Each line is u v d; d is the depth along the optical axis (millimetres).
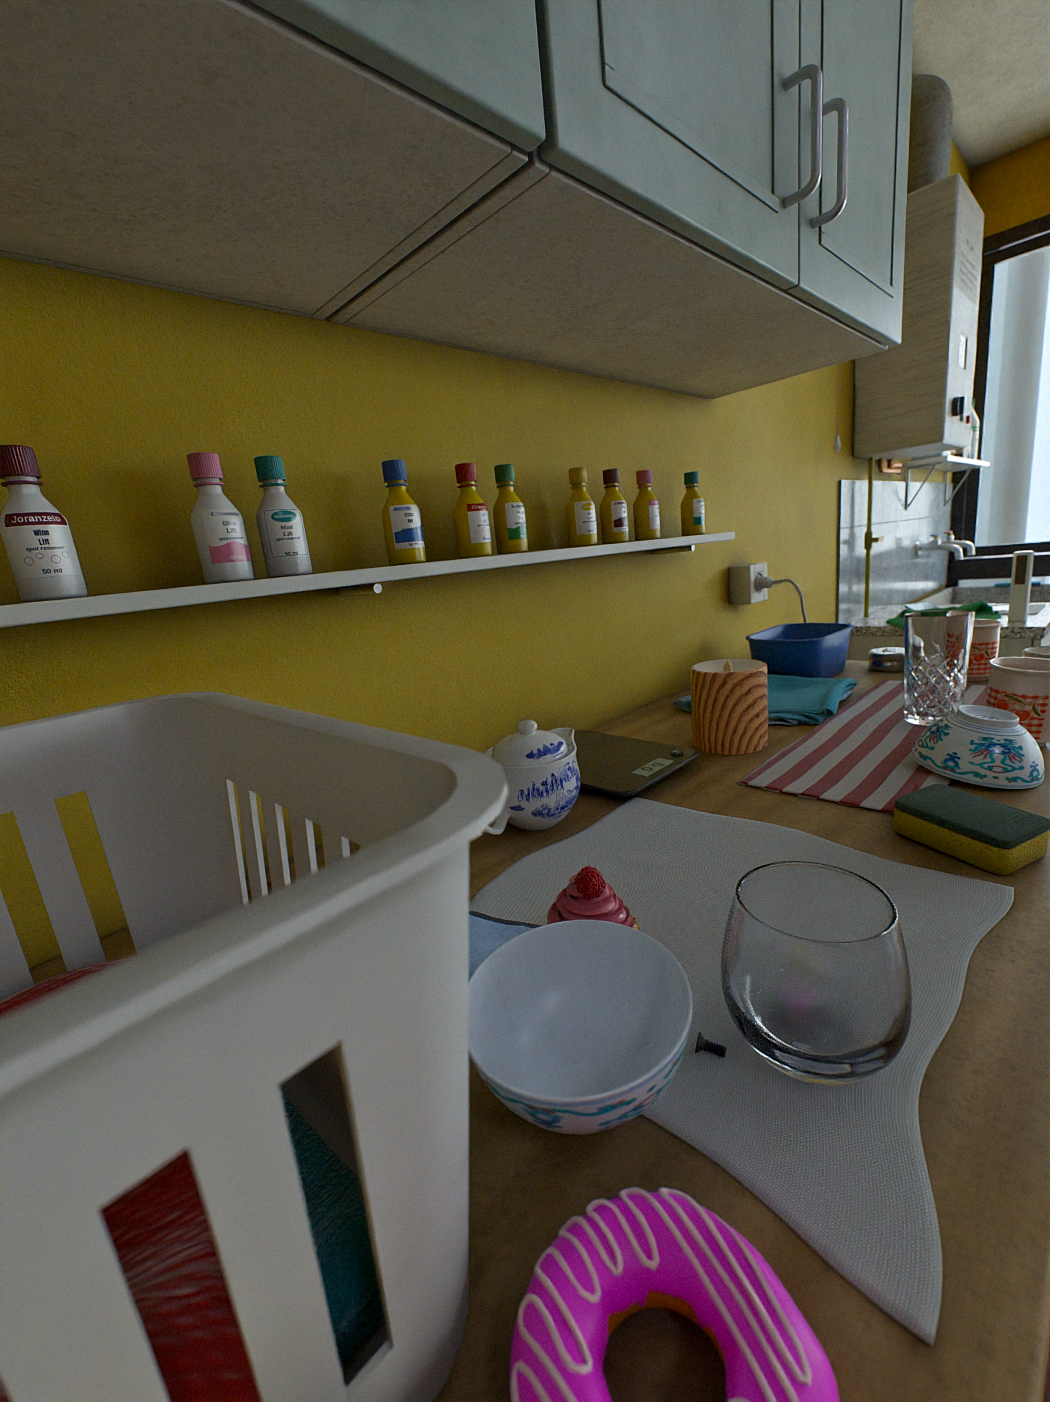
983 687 959
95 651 503
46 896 355
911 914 437
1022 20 1613
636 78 436
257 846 342
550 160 402
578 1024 349
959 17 1581
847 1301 225
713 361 897
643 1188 272
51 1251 108
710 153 507
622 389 956
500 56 351
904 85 821
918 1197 255
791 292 672
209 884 402
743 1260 211
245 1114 131
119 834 380
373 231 459
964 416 1640
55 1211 107
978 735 622
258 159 368
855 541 1771
